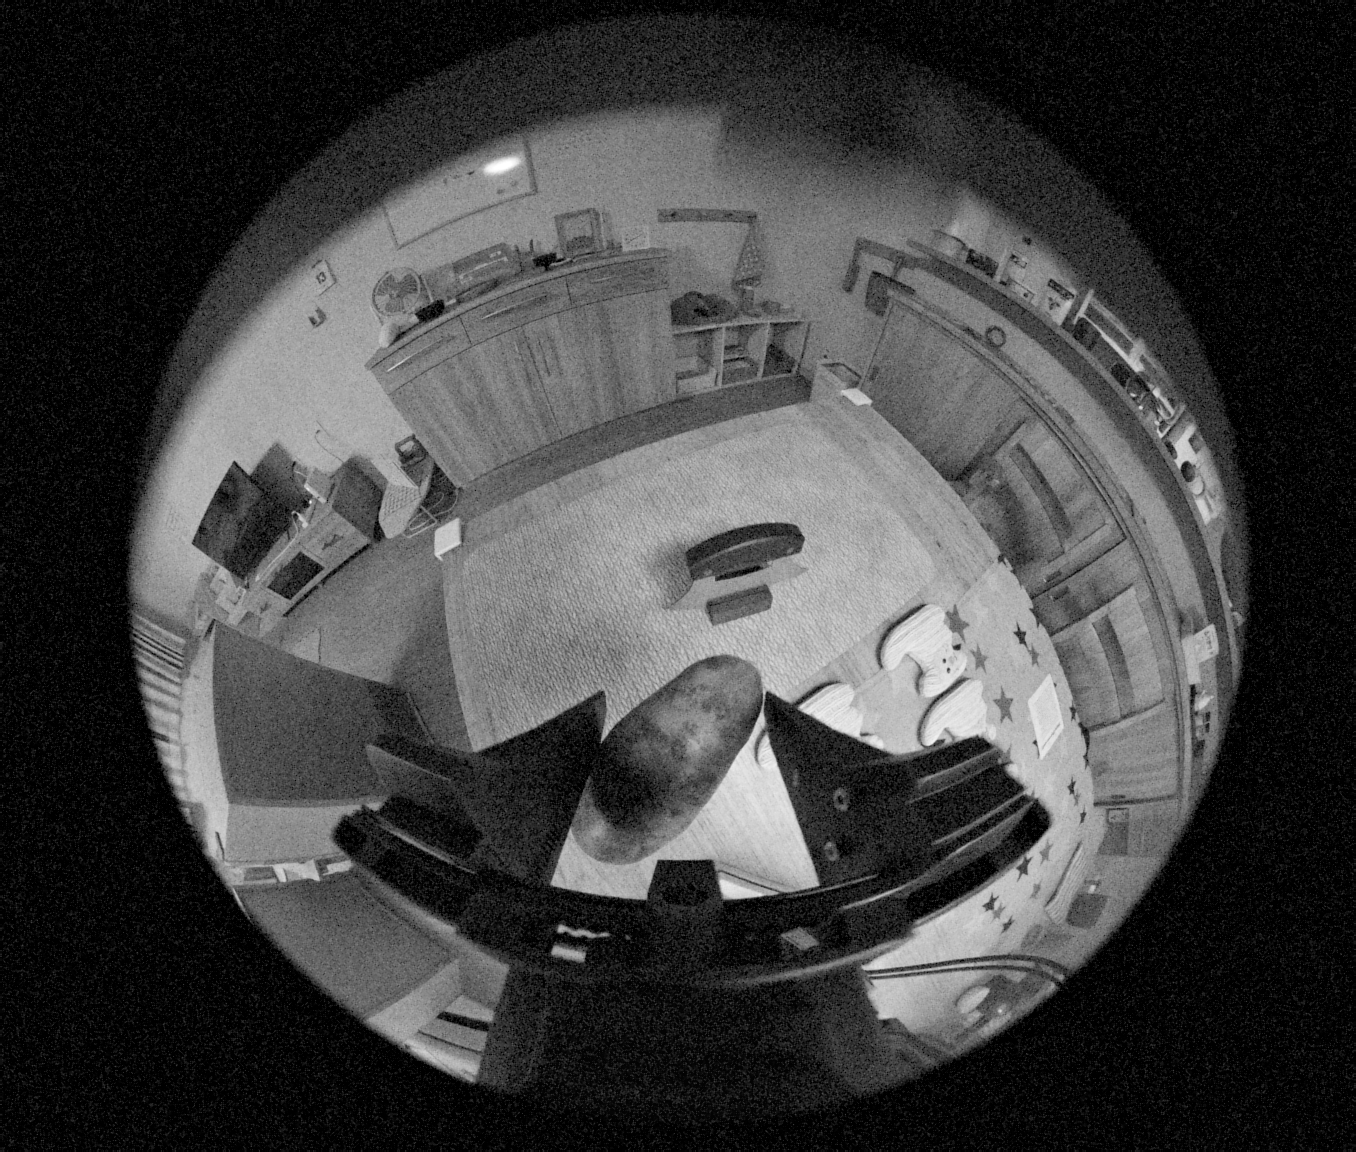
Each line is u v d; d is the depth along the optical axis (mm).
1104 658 311
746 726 101
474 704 278
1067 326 281
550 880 55
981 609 317
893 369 946
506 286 673
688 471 411
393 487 1130
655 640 311
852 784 55
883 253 754
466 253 631
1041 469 501
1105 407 295
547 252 816
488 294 651
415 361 687
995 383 582
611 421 1469
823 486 401
